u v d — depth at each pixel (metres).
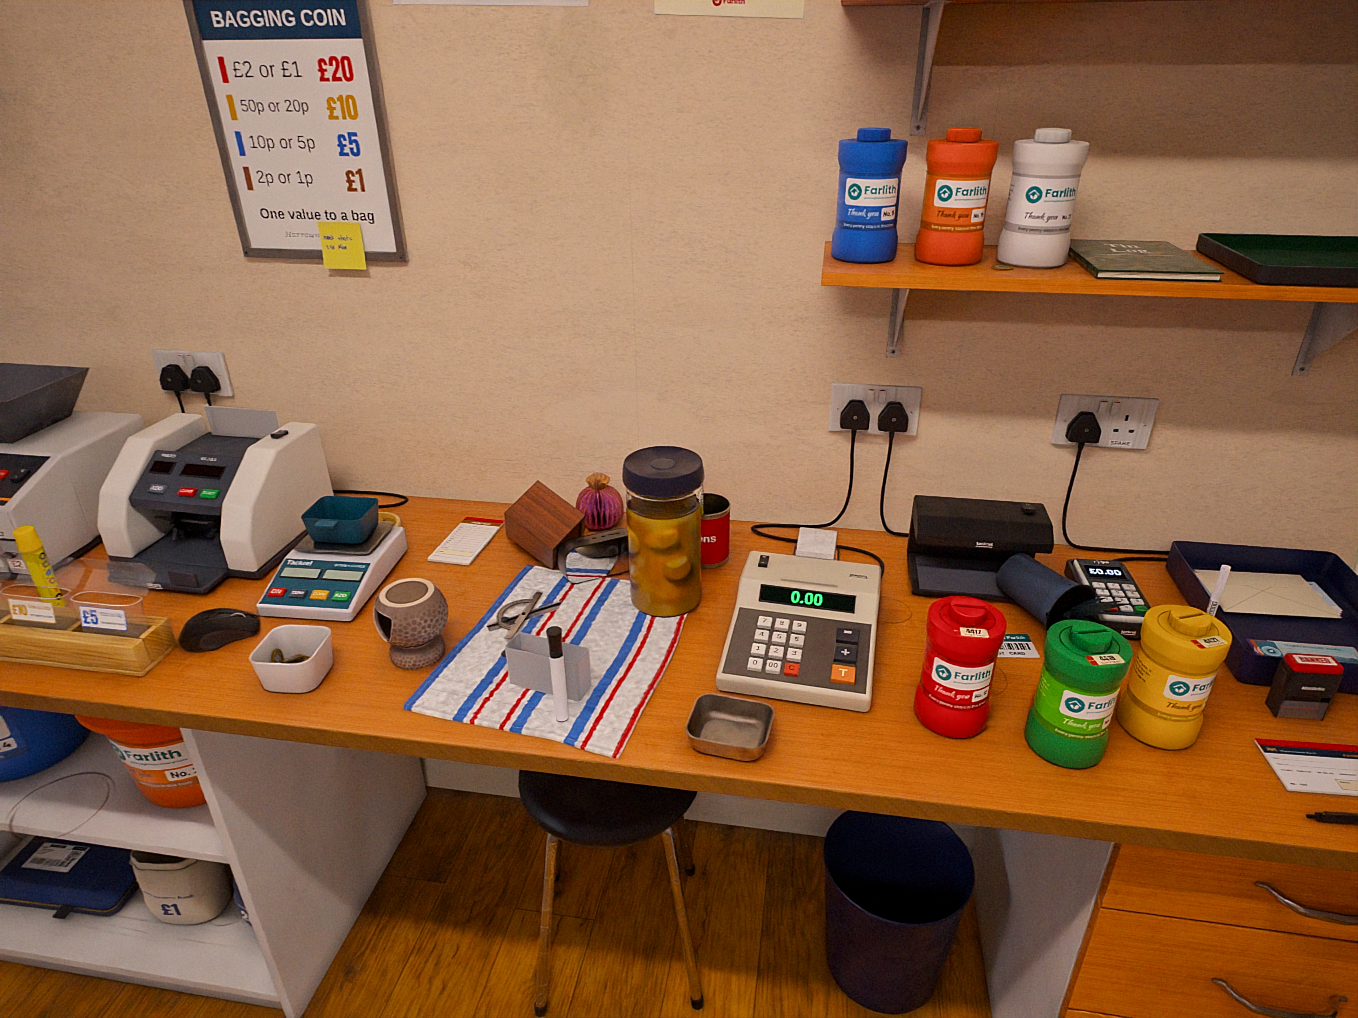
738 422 1.472
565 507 1.359
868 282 1.114
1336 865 0.900
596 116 1.283
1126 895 1.023
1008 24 1.144
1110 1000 1.112
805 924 1.682
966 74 1.178
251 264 1.487
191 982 1.508
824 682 1.093
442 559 1.412
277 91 1.337
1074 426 1.348
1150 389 1.332
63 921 1.612
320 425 1.616
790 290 1.354
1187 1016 1.102
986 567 1.366
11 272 1.574
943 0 0.992
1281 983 1.047
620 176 1.317
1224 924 1.021
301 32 1.291
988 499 1.461
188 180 1.436
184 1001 1.553
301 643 1.175
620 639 1.216
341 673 1.160
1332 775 0.979
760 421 1.465
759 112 1.243
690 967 1.497
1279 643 1.194
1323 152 1.151
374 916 1.704
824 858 1.485
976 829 1.785
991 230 1.264
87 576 1.382
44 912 1.629
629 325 1.424
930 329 1.346
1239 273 1.087
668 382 1.460
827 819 1.843
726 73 1.227
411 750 1.054
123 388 1.652
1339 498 1.361
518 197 1.357
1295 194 1.179
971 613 0.988
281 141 1.372
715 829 1.891
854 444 1.433
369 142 1.350
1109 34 1.130
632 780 1.014
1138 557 1.403
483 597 1.321
